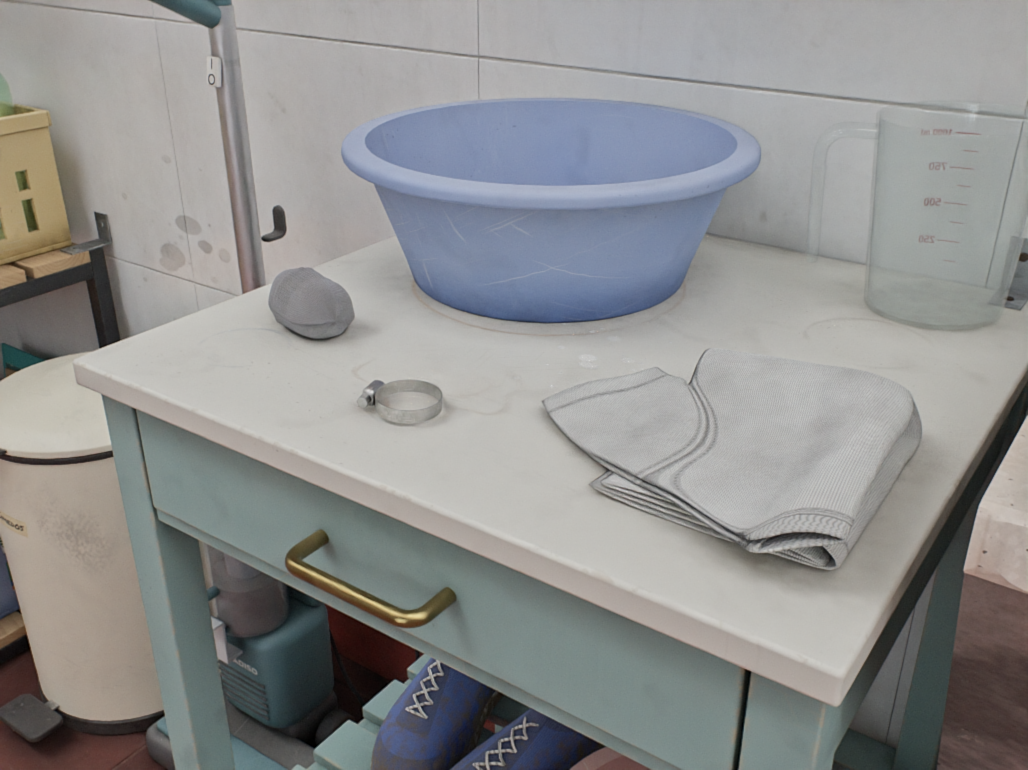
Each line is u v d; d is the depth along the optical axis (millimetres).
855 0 821
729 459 553
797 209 912
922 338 745
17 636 1598
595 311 765
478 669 598
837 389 571
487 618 570
